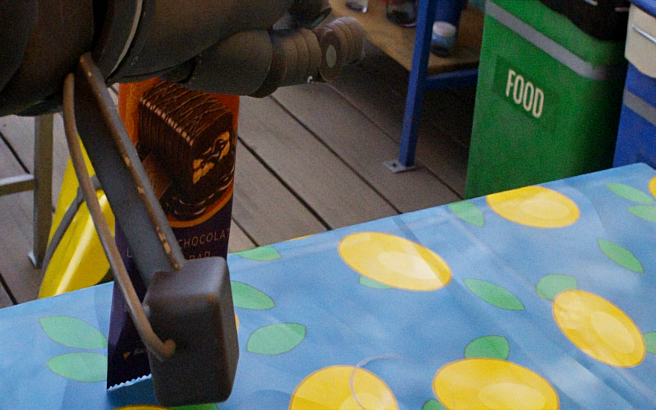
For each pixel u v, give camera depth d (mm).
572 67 2208
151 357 297
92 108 314
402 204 2642
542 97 2303
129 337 593
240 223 2459
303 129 2879
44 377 605
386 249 767
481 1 3225
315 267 735
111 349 596
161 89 542
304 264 736
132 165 310
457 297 733
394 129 2965
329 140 2851
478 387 659
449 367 670
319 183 2659
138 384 613
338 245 761
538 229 827
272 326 675
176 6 365
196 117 561
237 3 386
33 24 281
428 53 2676
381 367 659
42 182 2140
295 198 2585
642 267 808
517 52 2342
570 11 2176
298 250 748
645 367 704
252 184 2607
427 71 2739
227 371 298
